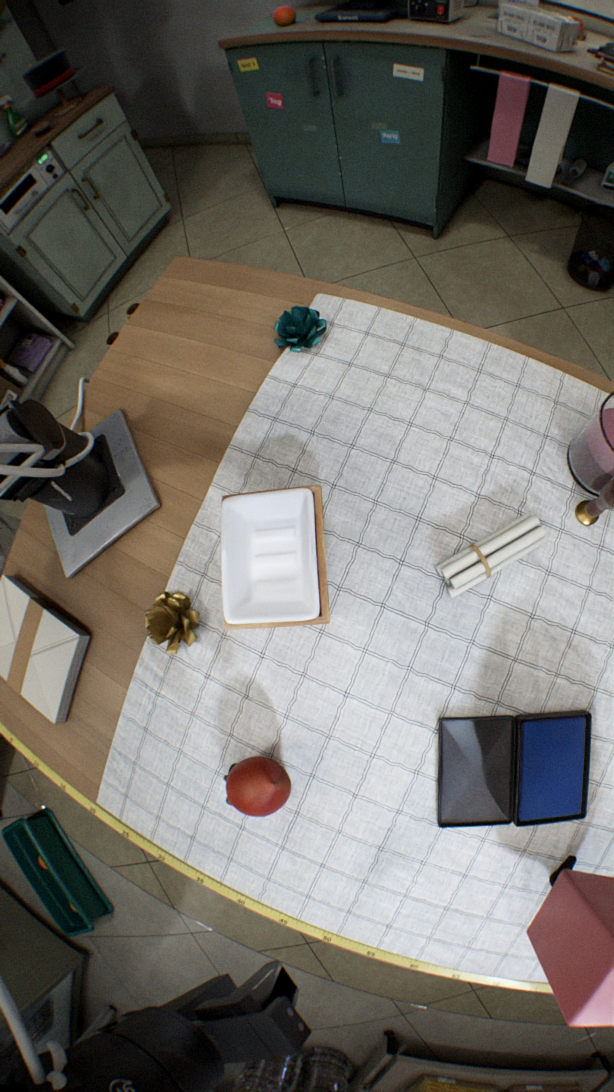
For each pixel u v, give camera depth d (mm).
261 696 383
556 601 398
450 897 343
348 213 1603
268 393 440
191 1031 104
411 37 693
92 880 1072
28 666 366
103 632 393
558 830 356
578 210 1624
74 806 1143
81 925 936
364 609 398
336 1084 764
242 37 726
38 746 366
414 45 730
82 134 875
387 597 400
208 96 1431
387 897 343
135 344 460
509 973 321
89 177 1041
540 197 1637
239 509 374
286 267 1540
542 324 1479
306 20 739
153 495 412
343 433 431
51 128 762
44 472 237
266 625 358
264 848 353
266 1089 645
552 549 408
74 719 374
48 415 308
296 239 1573
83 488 368
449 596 400
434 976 1041
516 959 325
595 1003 165
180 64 1195
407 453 426
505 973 321
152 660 388
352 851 354
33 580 403
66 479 341
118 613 397
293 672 387
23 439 256
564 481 421
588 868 346
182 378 447
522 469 423
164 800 360
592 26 731
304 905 340
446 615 397
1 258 1021
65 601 399
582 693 382
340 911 340
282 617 348
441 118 979
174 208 1657
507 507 416
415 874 349
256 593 378
